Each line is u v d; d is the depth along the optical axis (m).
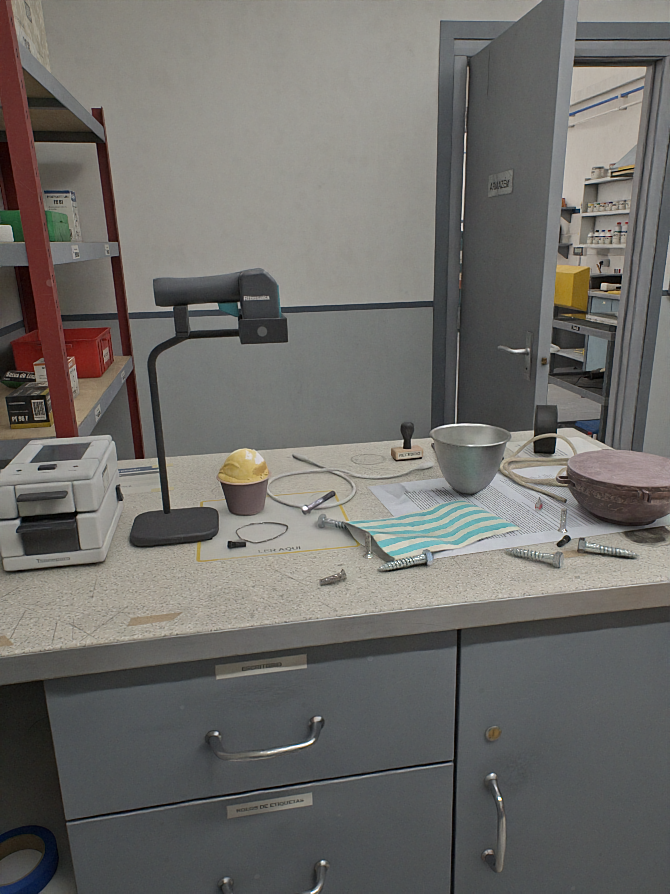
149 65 2.340
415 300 2.730
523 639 0.865
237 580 0.881
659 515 0.982
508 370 2.304
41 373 1.758
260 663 0.810
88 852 0.846
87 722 0.794
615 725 0.932
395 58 2.462
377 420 2.853
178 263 2.538
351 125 2.501
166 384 2.661
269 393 2.741
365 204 2.590
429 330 2.777
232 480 1.056
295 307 2.658
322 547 0.968
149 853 0.862
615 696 0.917
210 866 0.885
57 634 0.772
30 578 0.903
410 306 2.734
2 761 1.183
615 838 0.993
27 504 0.891
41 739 1.231
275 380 2.729
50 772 1.155
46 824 1.054
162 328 2.597
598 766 0.948
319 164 2.521
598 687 0.908
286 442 2.813
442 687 0.866
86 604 0.833
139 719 0.805
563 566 0.897
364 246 2.635
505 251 2.269
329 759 0.868
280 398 2.754
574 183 7.014
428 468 1.288
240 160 2.472
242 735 0.836
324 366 2.746
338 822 0.900
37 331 2.295
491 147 2.342
